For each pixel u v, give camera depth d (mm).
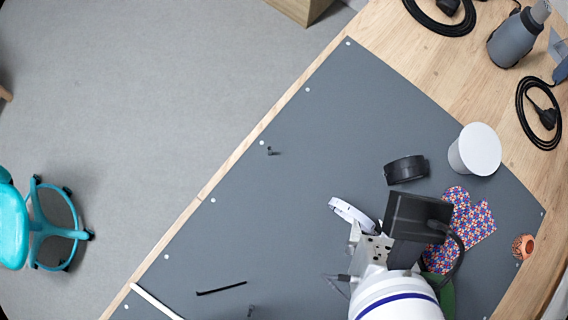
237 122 1567
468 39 688
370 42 675
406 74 663
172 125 1557
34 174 1448
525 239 552
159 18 1672
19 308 1311
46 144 1520
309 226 595
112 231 1449
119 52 1628
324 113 636
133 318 550
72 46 1635
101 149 1524
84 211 1462
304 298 569
